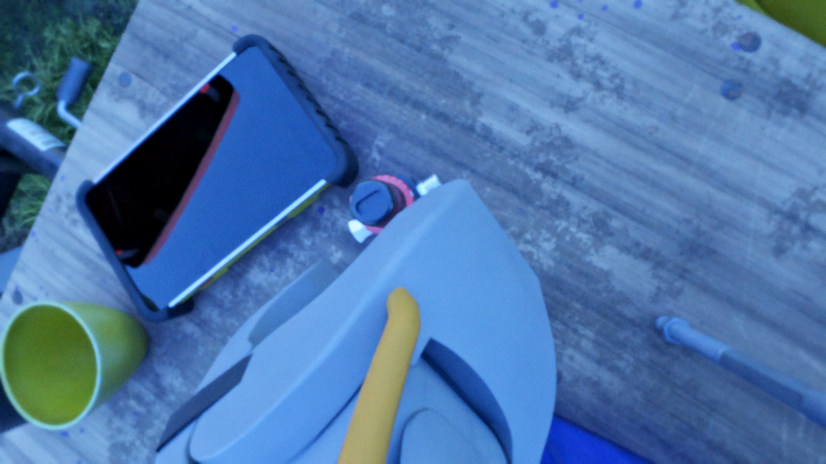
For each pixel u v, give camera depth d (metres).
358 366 0.089
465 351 0.111
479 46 0.311
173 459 0.093
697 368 0.288
